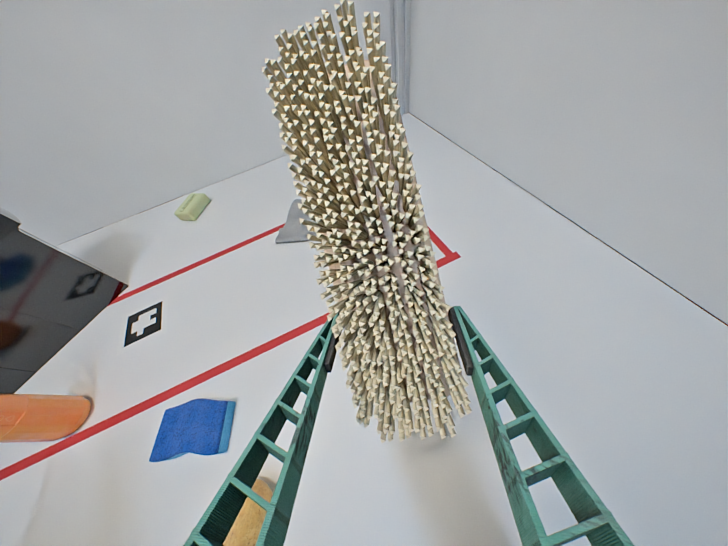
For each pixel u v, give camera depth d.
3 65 0.426
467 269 0.423
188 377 0.393
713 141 0.263
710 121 0.259
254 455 0.063
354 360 0.092
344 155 0.085
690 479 0.246
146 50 0.480
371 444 0.305
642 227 0.353
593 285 0.372
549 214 0.461
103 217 0.666
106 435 0.362
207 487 0.307
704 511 0.233
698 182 0.285
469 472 0.275
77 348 0.461
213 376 0.387
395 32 0.608
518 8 0.375
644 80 0.289
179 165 0.650
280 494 0.053
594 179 0.382
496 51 0.435
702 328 0.318
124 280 0.546
